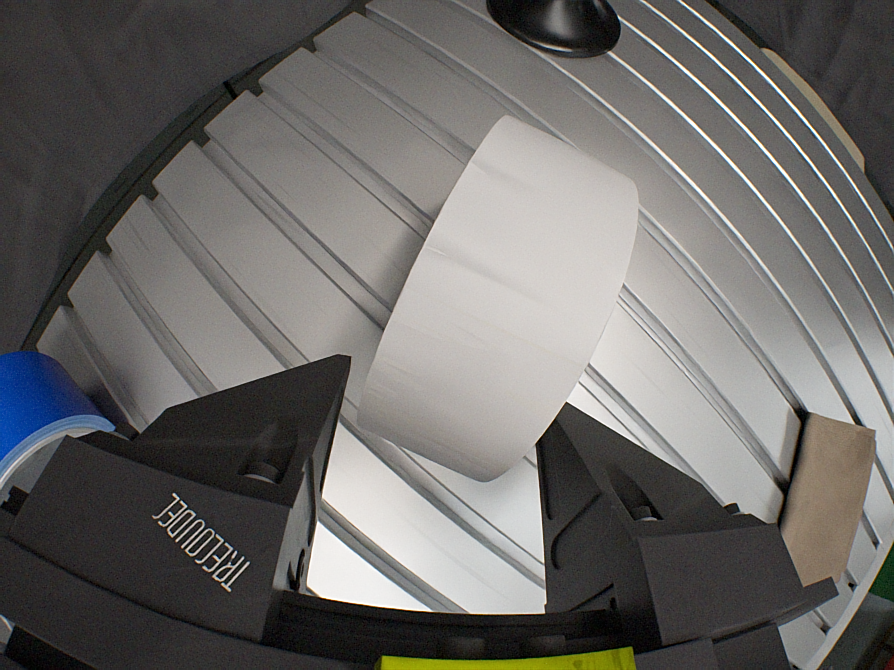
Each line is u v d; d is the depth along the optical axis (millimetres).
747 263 205
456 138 199
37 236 147
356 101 197
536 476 182
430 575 173
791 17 199
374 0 208
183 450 56
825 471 191
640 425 199
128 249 178
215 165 188
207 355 176
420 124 211
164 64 152
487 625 56
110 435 52
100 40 110
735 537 61
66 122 126
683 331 196
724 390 195
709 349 196
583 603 69
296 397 84
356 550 173
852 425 200
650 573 54
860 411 203
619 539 64
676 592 51
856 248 219
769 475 193
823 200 220
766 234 209
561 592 77
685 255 202
